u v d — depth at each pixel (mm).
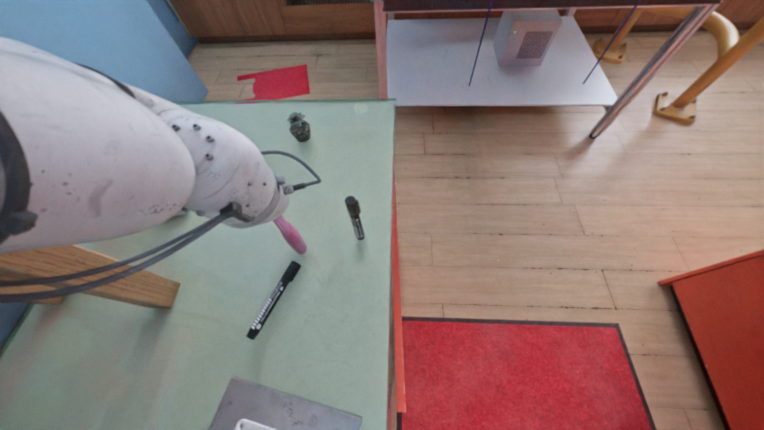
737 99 1911
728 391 1017
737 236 1432
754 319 959
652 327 1243
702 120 1831
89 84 121
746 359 972
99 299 494
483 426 1093
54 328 472
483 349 1225
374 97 2093
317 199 577
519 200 1596
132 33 1579
